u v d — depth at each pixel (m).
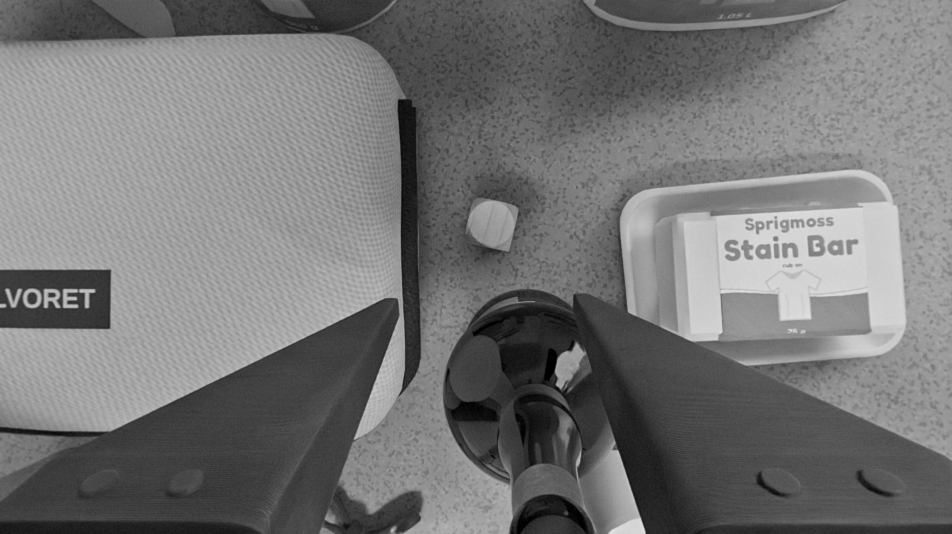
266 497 0.065
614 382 0.093
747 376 0.089
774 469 0.063
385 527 0.231
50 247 0.162
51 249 0.162
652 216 0.232
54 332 0.161
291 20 0.235
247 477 0.068
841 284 0.194
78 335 0.161
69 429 0.173
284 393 0.090
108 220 0.161
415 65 0.246
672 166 0.237
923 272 0.229
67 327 0.159
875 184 0.216
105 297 0.159
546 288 0.240
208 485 0.066
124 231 0.161
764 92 0.235
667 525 0.065
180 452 0.073
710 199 0.227
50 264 0.162
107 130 0.162
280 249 0.157
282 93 0.157
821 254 0.194
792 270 0.195
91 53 0.165
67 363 0.161
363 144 0.160
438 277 0.243
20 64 0.165
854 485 0.061
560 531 0.077
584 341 0.125
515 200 0.242
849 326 0.193
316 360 0.103
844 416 0.075
